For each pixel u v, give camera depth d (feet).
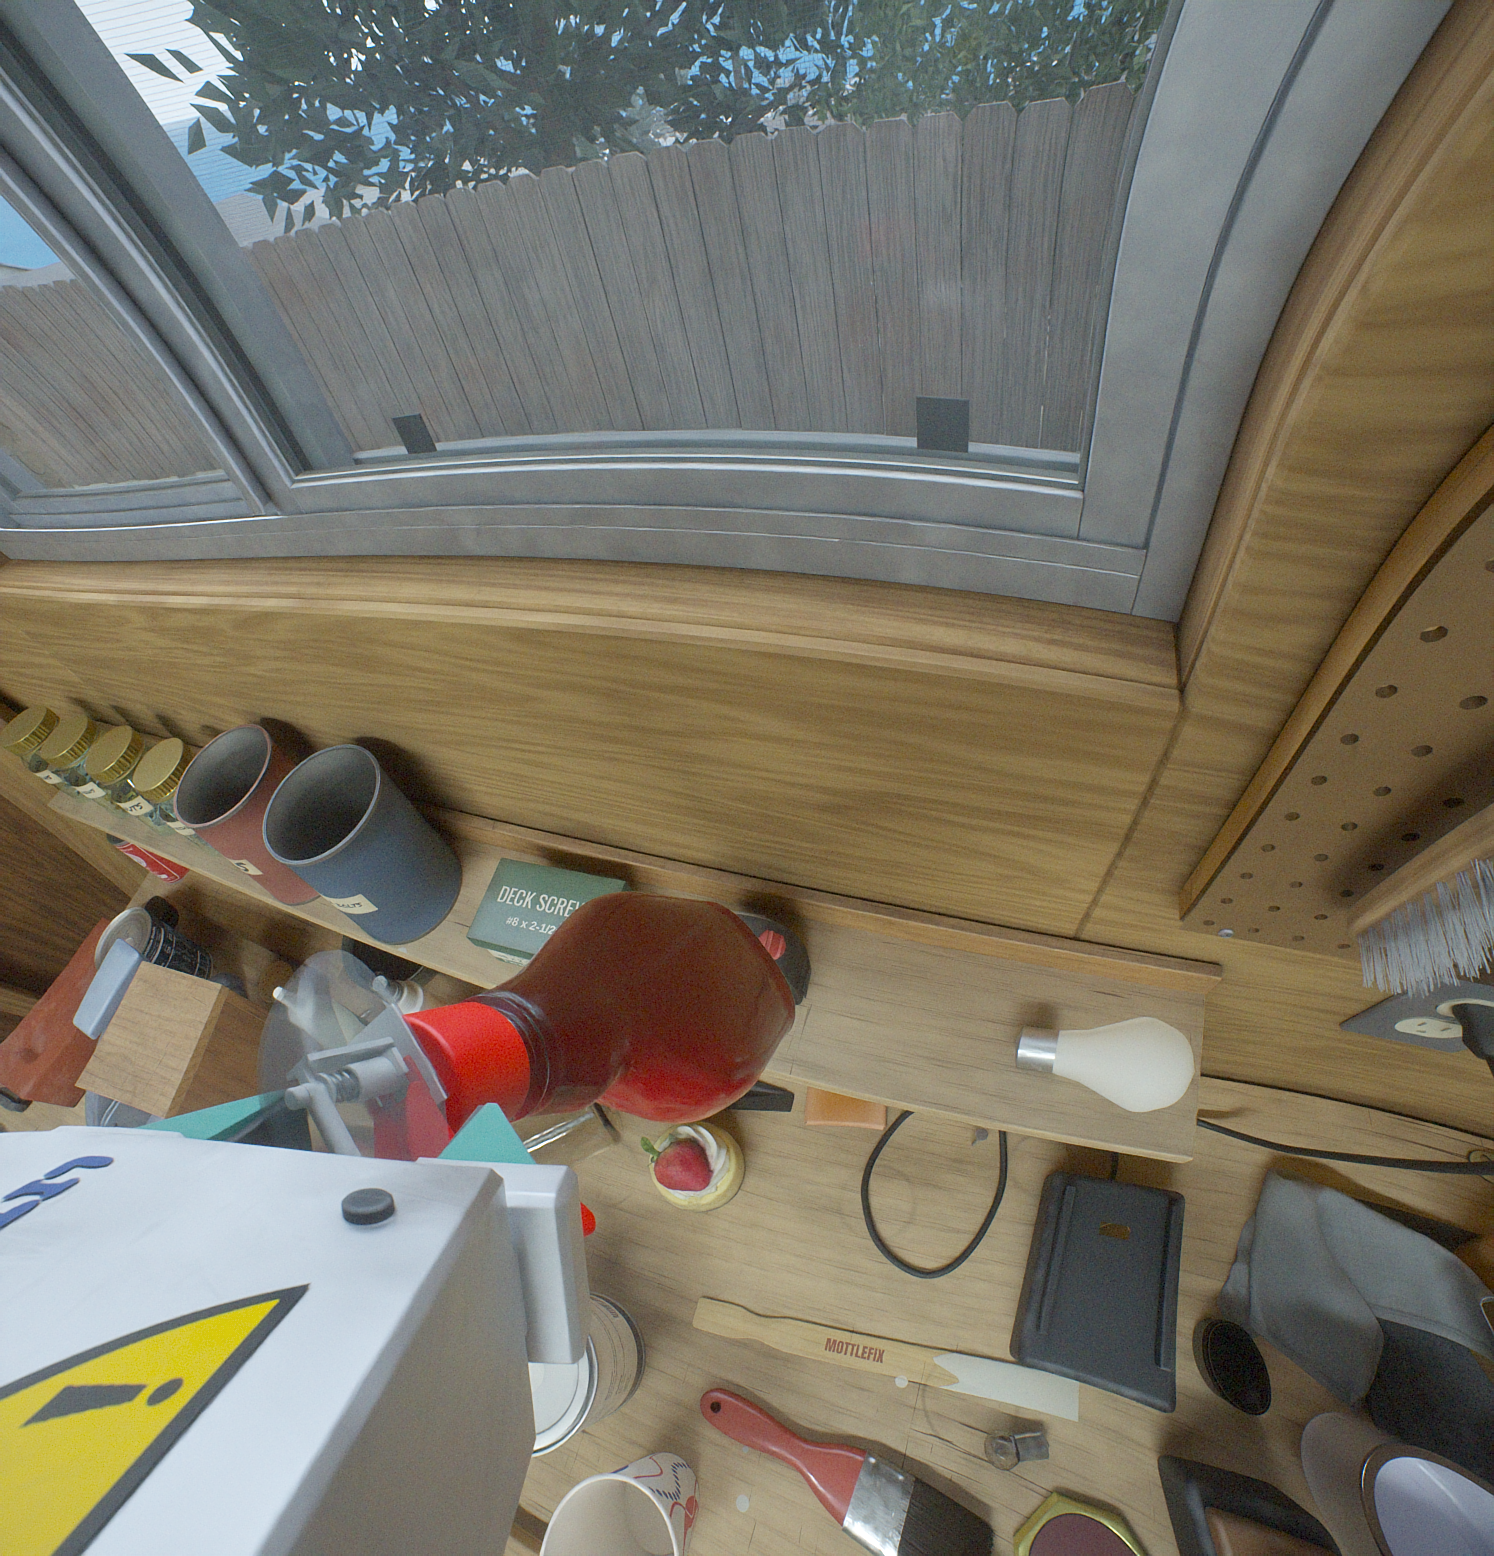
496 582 1.277
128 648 1.861
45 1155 0.262
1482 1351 1.398
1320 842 0.866
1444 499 0.536
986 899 1.448
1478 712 0.628
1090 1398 1.487
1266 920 1.054
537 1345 0.303
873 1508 1.408
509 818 1.880
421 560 1.376
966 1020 1.500
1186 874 1.161
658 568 1.212
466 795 1.852
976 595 1.055
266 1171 0.261
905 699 1.056
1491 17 0.430
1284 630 0.726
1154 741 0.947
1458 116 0.431
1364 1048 1.465
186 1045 1.875
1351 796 0.781
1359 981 1.242
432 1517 0.181
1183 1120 1.280
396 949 1.841
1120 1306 1.473
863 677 1.048
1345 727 0.705
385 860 1.634
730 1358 1.688
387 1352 0.169
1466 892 0.653
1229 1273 1.572
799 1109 2.067
